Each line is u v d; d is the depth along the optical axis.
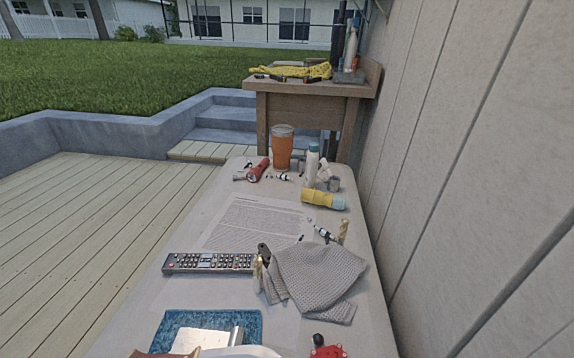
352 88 0.940
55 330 0.947
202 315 0.448
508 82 0.328
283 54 8.603
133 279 1.150
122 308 0.469
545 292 0.253
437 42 0.533
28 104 2.284
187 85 3.290
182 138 2.451
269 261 0.537
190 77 3.969
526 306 0.272
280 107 1.078
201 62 5.718
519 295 0.282
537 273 0.263
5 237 1.351
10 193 1.703
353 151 1.390
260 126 1.105
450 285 0.409
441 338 0.419
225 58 6.474
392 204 0.708
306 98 1.042
